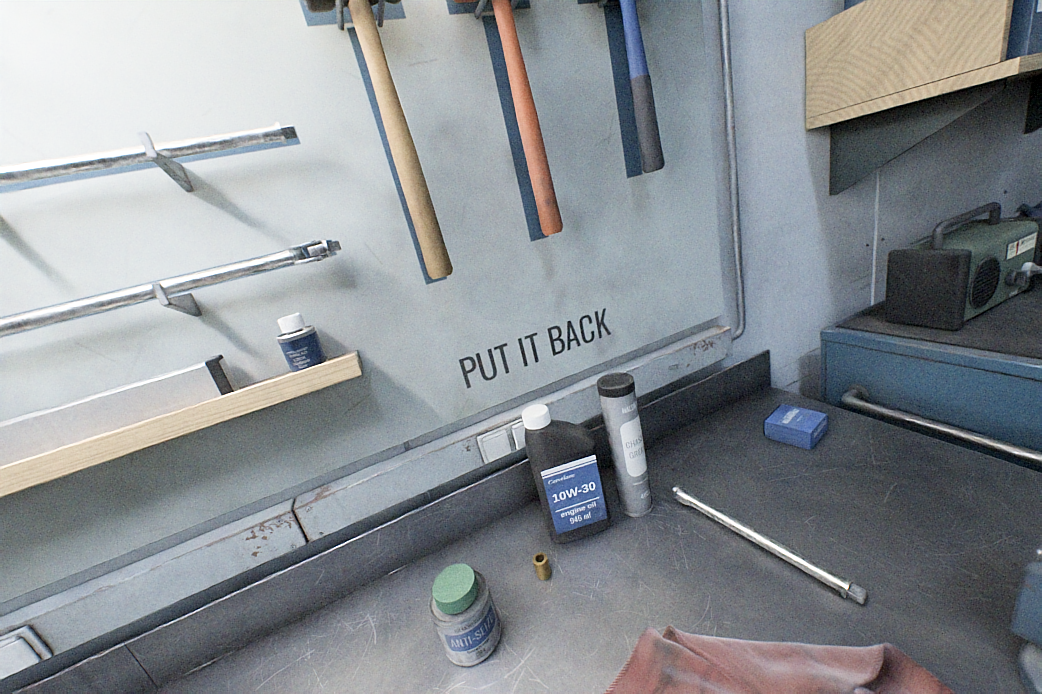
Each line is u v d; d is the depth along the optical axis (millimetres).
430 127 555
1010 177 1188
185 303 468
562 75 607
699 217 761
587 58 616
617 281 722
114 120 437
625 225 704
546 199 576
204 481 544
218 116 468
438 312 614
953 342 724
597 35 614
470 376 655
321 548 649
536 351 691
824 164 889
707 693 403
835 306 1009
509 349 671
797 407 756
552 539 631
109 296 436
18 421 430
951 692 362
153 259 474
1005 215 1223
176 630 550
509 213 622
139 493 519
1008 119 1120
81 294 457
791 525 567
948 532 506
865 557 501
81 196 440
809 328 990
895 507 556
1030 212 941
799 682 364
